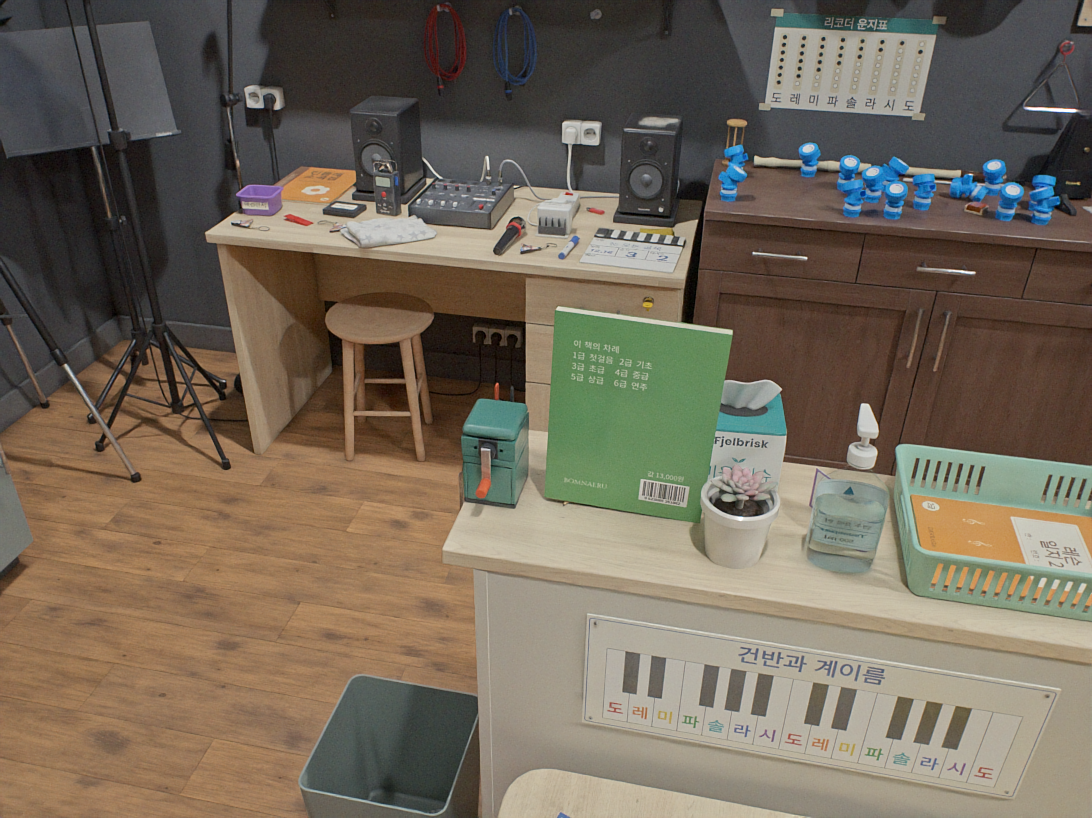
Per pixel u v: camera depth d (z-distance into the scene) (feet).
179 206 10.720
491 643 4.129
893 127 8.681
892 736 3.893
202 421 10.229
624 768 4.368
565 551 3.894
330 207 8.798
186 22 9.592
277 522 8.752
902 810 4.121
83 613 7.706
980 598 3.621
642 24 8.683
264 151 10.145
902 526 3.951
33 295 10.262
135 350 10.477
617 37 8.787
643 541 3.955
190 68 9.838
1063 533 3.972
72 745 6.596
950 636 3.573
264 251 9.228
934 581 3.705
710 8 8.492
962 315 7.894
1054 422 8.235
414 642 7.477
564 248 8.001
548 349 8.301
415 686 5.752
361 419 10.214
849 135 8.798
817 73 8.576
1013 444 8.424
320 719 6.817
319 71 9.561
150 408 10.445
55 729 6.711
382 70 9.418
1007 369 8.079
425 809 6.177
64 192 10.539
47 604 7.790
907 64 8.381
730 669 3.893
